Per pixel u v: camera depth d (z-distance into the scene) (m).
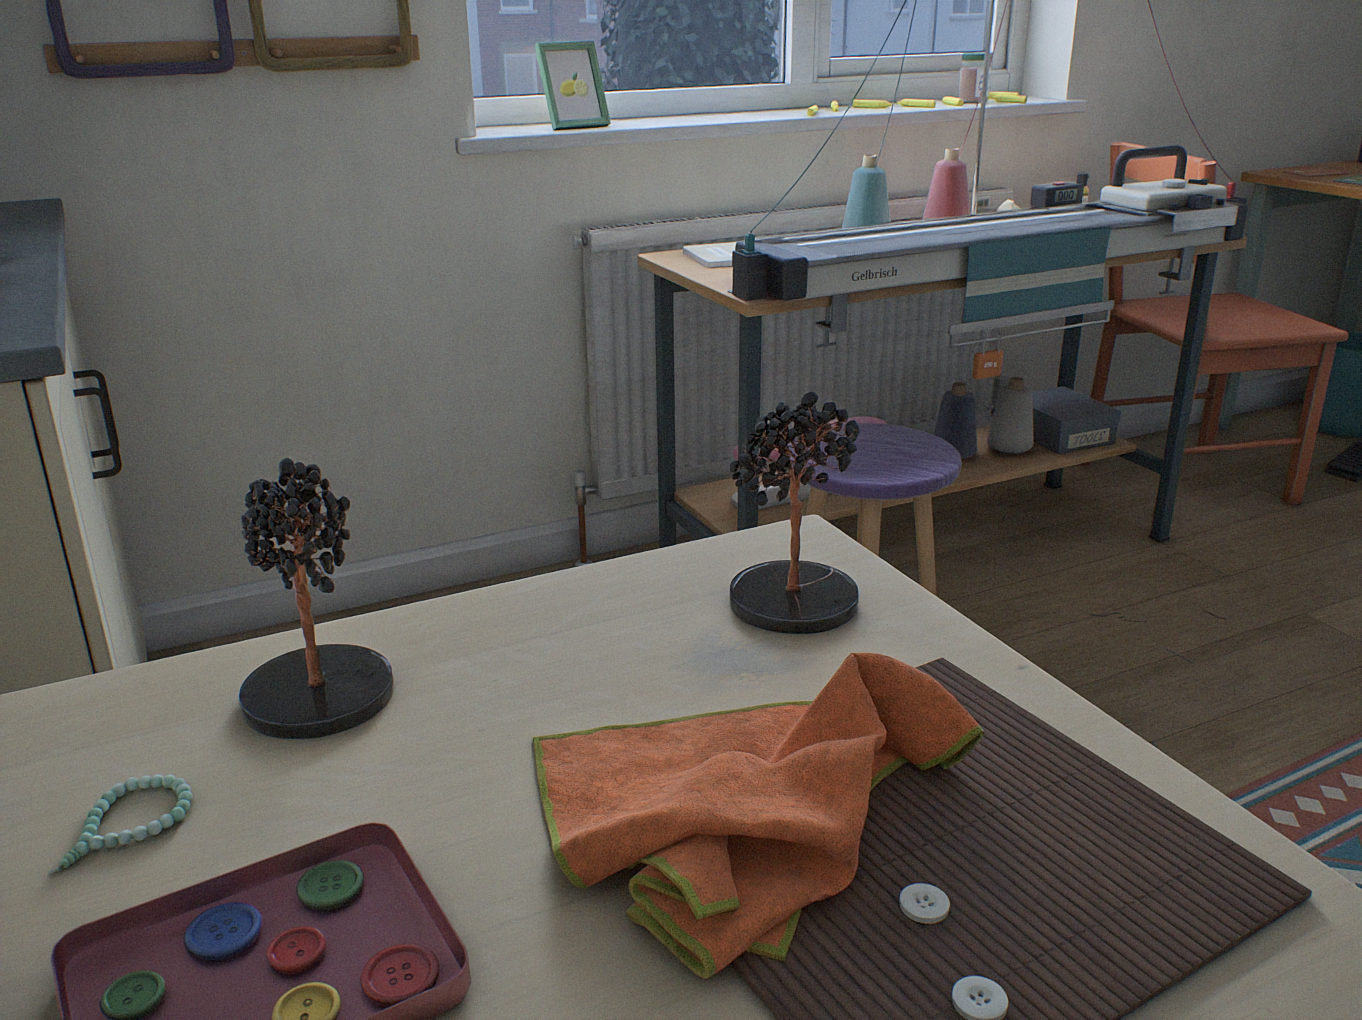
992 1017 0.421
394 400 2.392
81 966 0.453
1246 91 3.126
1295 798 1.872
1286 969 0.450
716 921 0.456
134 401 2.172
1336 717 2.090
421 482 2.483
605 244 2.393
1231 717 2.093
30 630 1.213
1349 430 3.361
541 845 0.520
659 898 0.470
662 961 0.457
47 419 1.149
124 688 0.641
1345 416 3.349
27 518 1.173
